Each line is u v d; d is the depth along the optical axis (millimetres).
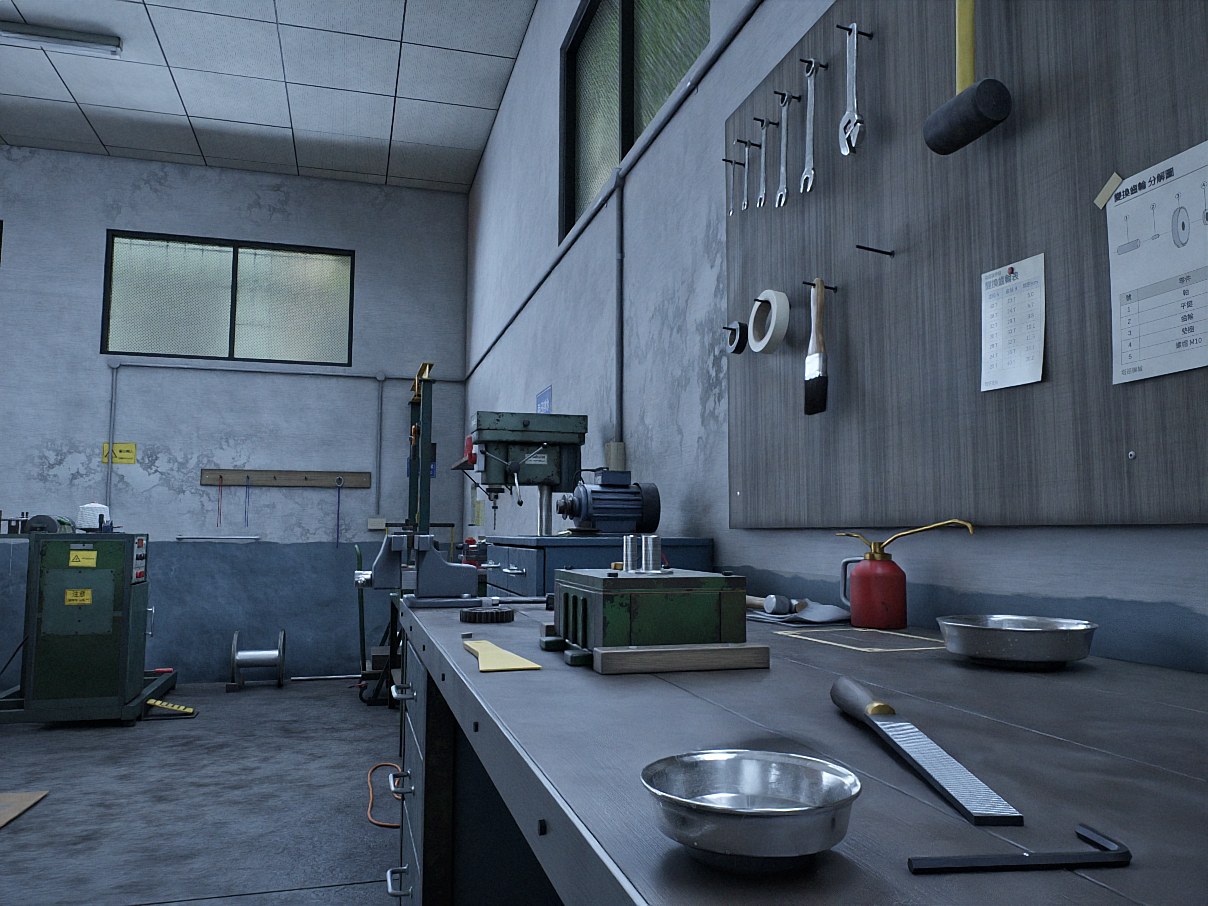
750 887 330
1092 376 953
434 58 4744
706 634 883
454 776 1272
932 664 895
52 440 5754
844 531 1481
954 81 1189
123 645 4538
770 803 392
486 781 1284
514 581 2112
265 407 6125
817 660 920
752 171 1791
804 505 1548
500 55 4713
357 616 6167
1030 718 634
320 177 6343
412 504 6218
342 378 6281
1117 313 921
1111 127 939
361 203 6425
